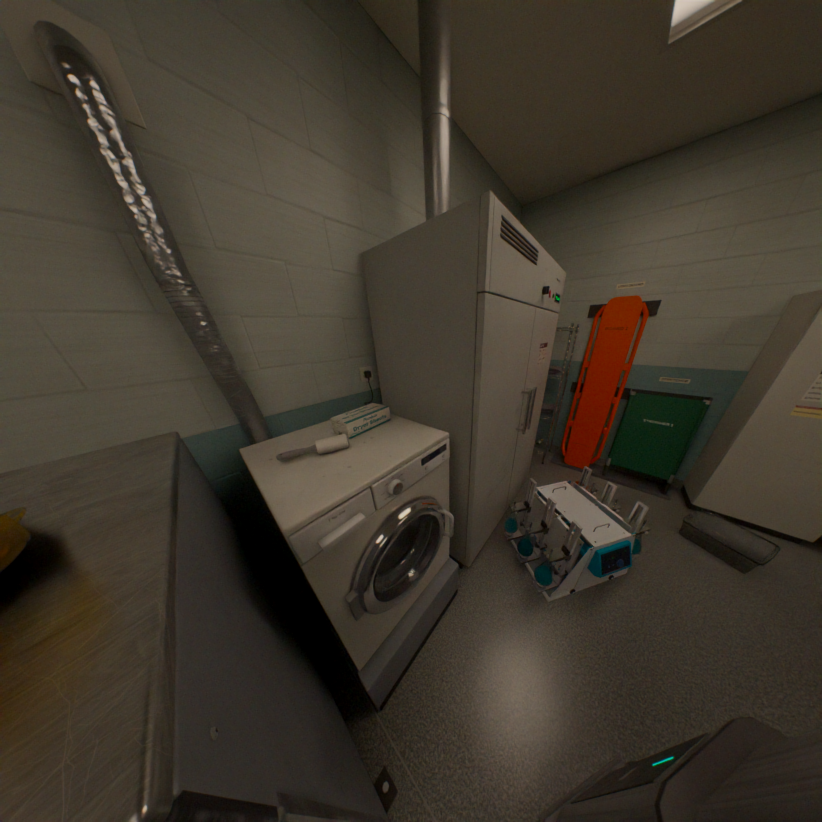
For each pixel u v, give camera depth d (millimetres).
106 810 108
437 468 837
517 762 747
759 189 1272
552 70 977
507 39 866
